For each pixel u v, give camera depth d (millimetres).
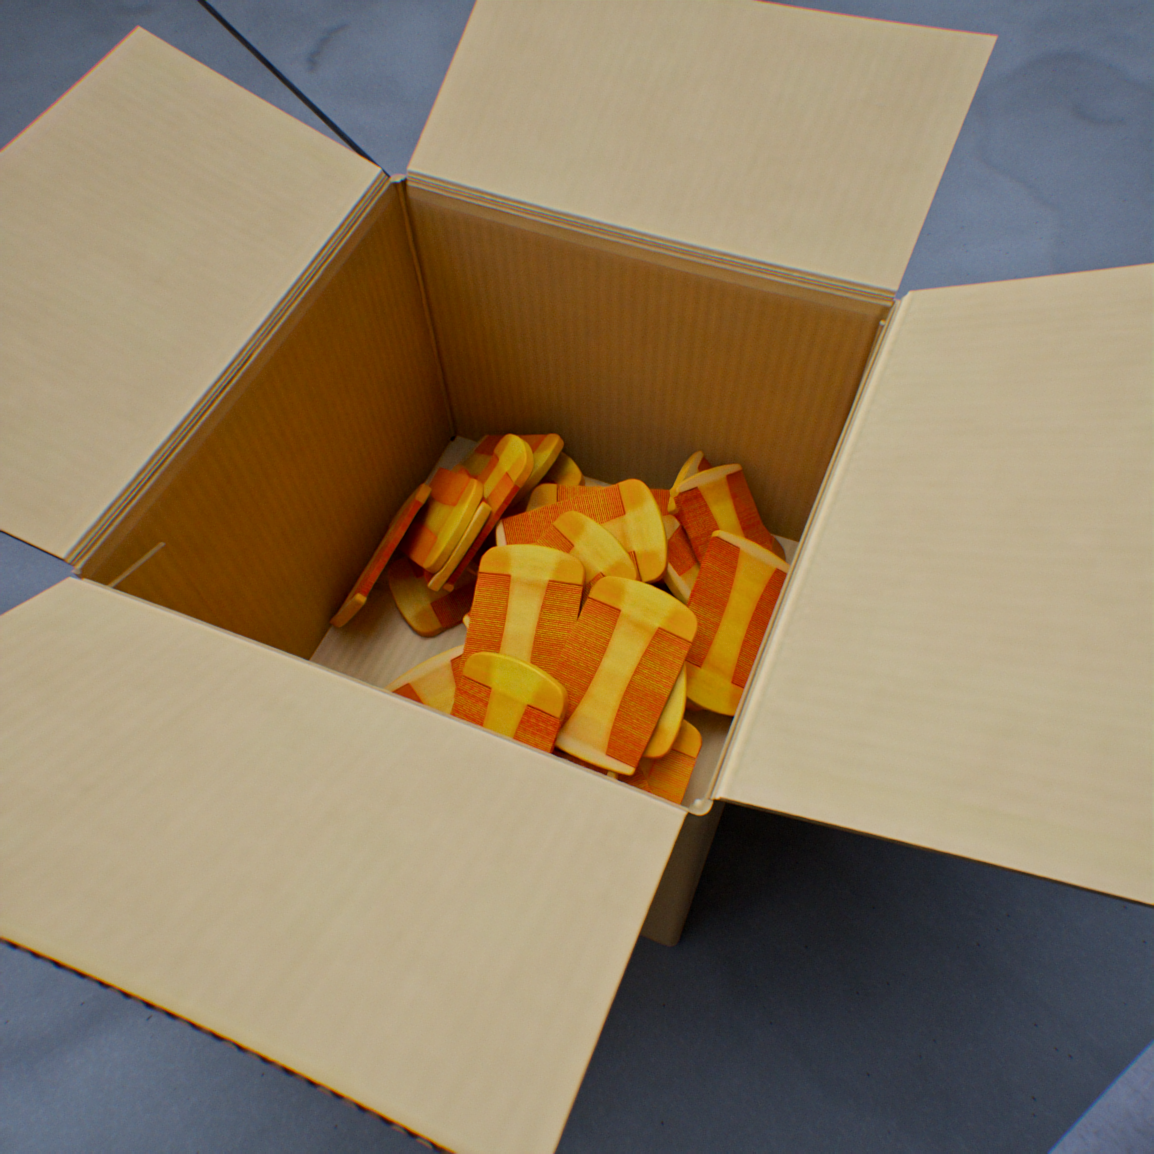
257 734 317
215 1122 452
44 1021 478
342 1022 243
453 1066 238
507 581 500
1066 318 383
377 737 322
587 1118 446
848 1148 438
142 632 350
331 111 841
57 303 414
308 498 505
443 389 610
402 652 564
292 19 907
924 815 285
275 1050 236
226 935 258
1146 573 306
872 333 450
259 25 903
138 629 351
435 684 515
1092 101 800
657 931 462
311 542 522
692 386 521
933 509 351
